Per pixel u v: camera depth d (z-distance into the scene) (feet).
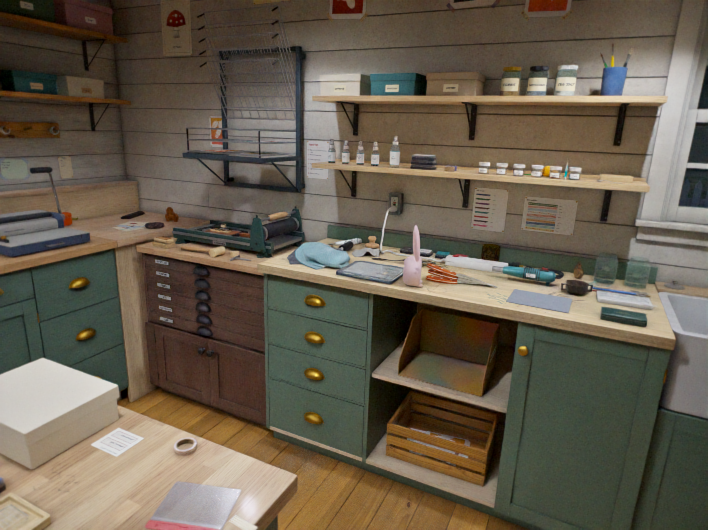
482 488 6.263
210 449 2.907
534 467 5.609
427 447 6.512
